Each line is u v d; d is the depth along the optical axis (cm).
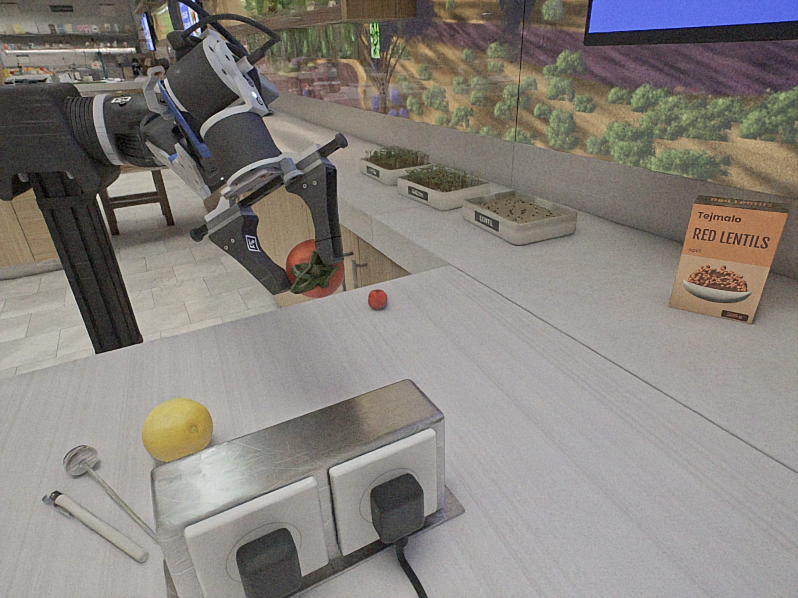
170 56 745.0
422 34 155.4
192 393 59.5
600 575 37.8
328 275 45.2
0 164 73.6
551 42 111.9
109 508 45.1
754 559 38.7
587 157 110.2
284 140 217.4
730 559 38.7
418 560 39.3
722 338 65.9
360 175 155.0
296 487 33.4
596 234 101.6
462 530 41.6
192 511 31.5
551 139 118.7
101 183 77.4
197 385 60.8
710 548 39.5
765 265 65.0
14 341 255.9
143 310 281.0
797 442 49.2
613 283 81.4
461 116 147.7
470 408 55.1
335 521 37.4
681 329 68.2
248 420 54.8
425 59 157.2
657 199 97.7
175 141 57.0
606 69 101.3
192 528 30.9
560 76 111.9
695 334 67.0
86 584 38.8
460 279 85.0
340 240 45.7
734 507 42.8
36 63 1197.1
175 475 34.1
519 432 51.5
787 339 65.2
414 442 36.8
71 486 47.5
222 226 46.5
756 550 39.3
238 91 44.2
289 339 69.6
